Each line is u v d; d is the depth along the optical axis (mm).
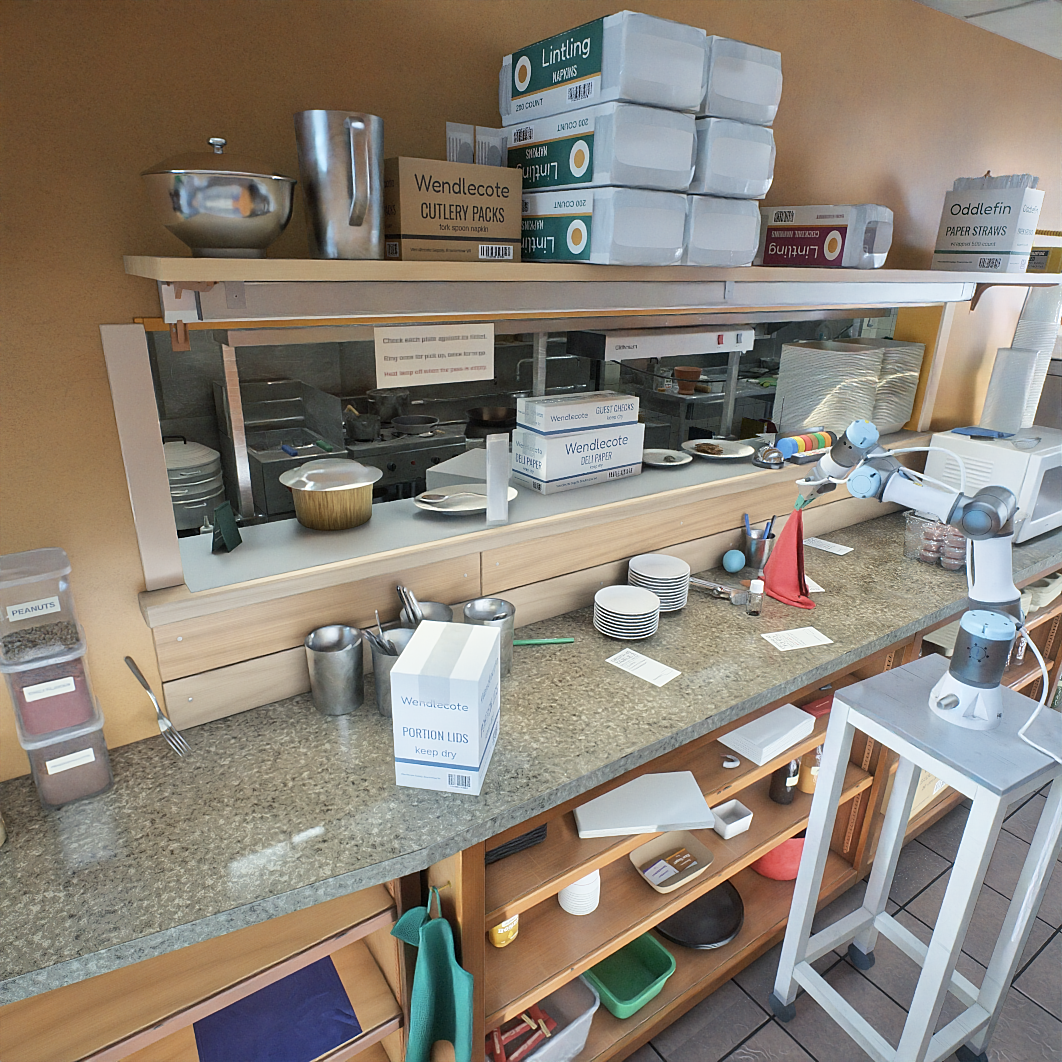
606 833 1434
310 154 965
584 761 1242
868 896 1920
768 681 1491
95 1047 1070
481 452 3738
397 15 1148
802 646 1629
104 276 1034
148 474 1135
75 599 1142
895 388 2324
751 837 1793
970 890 1329
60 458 1072
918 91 1930
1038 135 2339
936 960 1414
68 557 1118
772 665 1550
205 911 942
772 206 1751
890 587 1938
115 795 1138
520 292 1364
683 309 1683
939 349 2366
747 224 1255
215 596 1192
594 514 1623
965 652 1399
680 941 1850
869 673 1978
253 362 4025
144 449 1121
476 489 1676
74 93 953
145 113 1003
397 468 3757
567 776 1205
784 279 1422
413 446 3771
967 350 2499
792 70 1654
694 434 6016
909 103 1924
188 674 1273
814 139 1762
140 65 984
